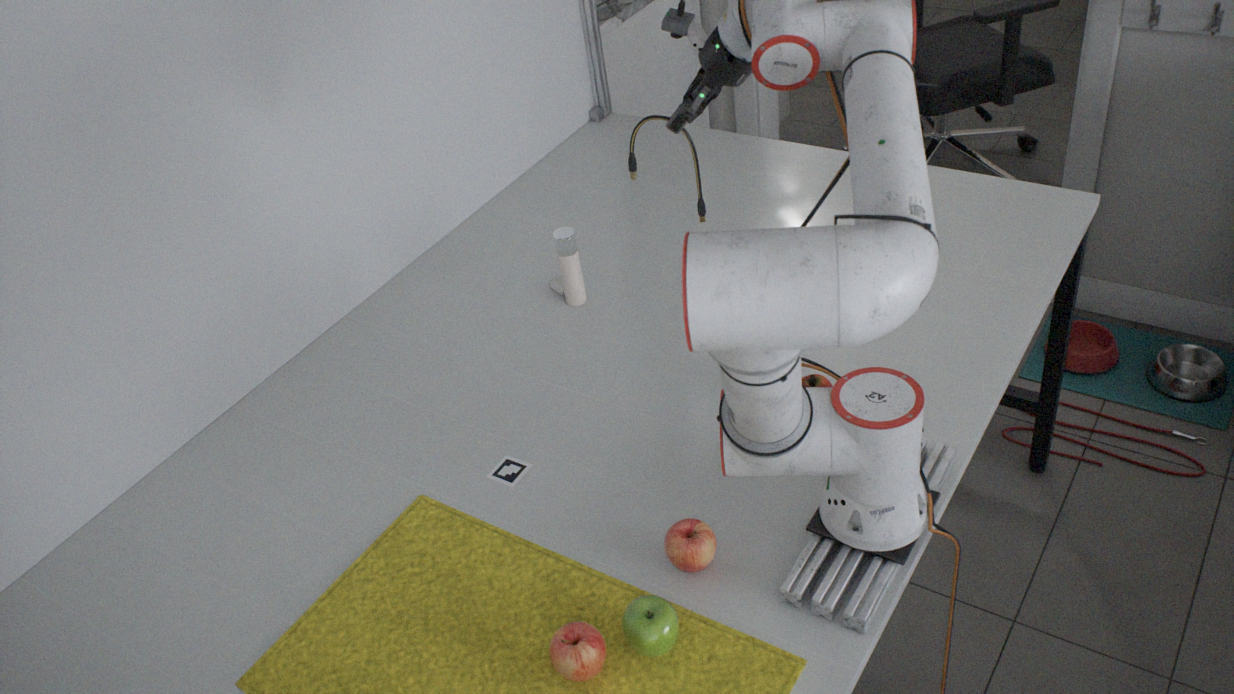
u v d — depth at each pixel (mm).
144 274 1670
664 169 2366
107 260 1609
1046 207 2048
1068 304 2187
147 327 1699
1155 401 2631
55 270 1543
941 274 1921
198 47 1649
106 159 1567
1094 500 2415
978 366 1711
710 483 1584
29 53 1432
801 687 1292
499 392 1820
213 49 1672
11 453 1556
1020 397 2400
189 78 1649
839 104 1267
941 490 1513
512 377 1848
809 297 936
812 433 1318
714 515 1533
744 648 1343
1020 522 2393
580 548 1517
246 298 1854
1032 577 2272
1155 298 2818
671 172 2351
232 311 1835
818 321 944
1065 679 2070
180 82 1638
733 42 1330
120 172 1591
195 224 1727
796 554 1456
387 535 1581
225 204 1766
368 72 1961
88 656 1477
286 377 1935
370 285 2108
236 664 1432
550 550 1516
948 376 1702
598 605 1427
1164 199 2654
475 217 2308
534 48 2357
